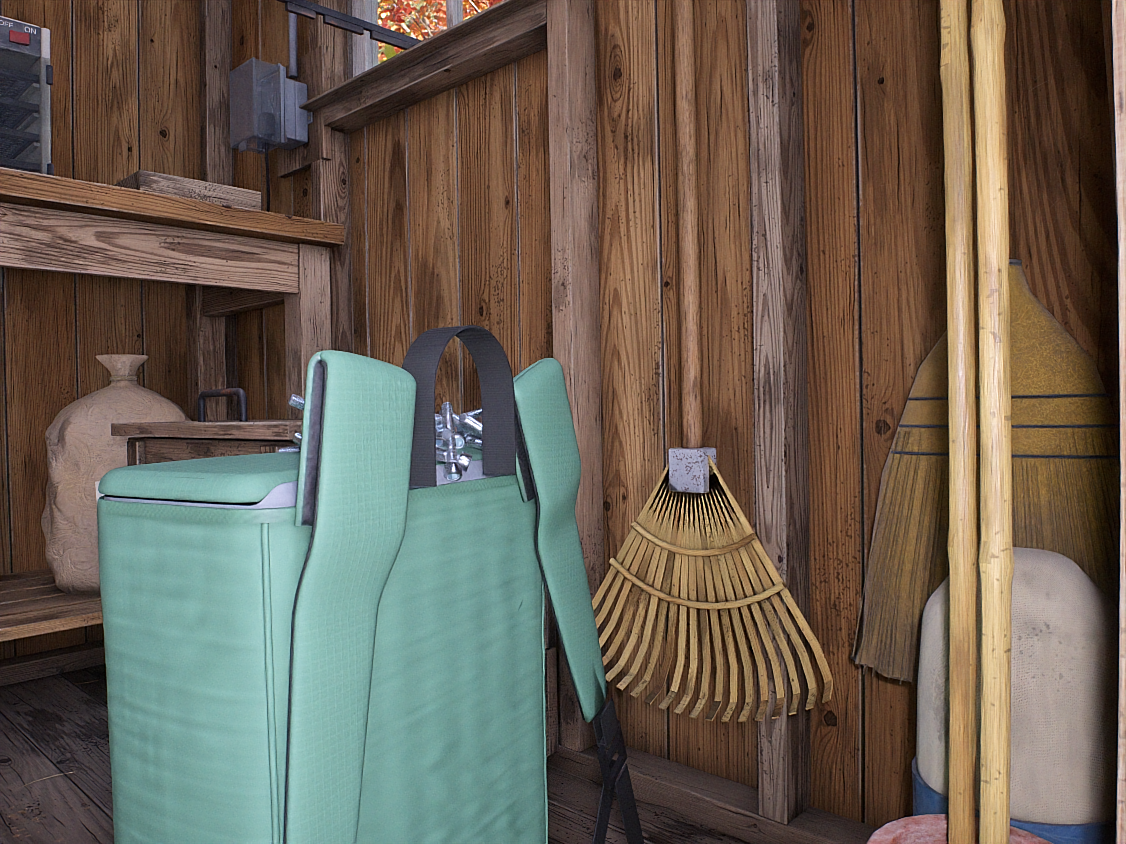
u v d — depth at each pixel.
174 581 0.413
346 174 1.604
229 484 0.397
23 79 1.272
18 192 1.118
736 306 1.031
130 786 0.431
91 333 1.748
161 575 0.418
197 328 1.788
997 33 0.353
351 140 1.600
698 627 1.082
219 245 1.378
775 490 0.932
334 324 1.585
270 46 1.811
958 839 0.403
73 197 1.170
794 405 0.942
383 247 1.536
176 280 1.324
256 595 0.390
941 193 0.859
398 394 0.427
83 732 1.335
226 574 0.394
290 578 0.397
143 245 1.286
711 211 1.051
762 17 0.926
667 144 1.095
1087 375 0.655
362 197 1.579
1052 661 0.464
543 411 0.562
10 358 1.634
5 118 1.320
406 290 1.491
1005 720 0.360
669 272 1.098
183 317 1.896
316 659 0.392
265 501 0.394
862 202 0.917
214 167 1.910
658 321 1.113
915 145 0.875
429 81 1.356
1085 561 0.649
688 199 0.920
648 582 0.980
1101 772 0.457
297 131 1.571
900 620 0.753
